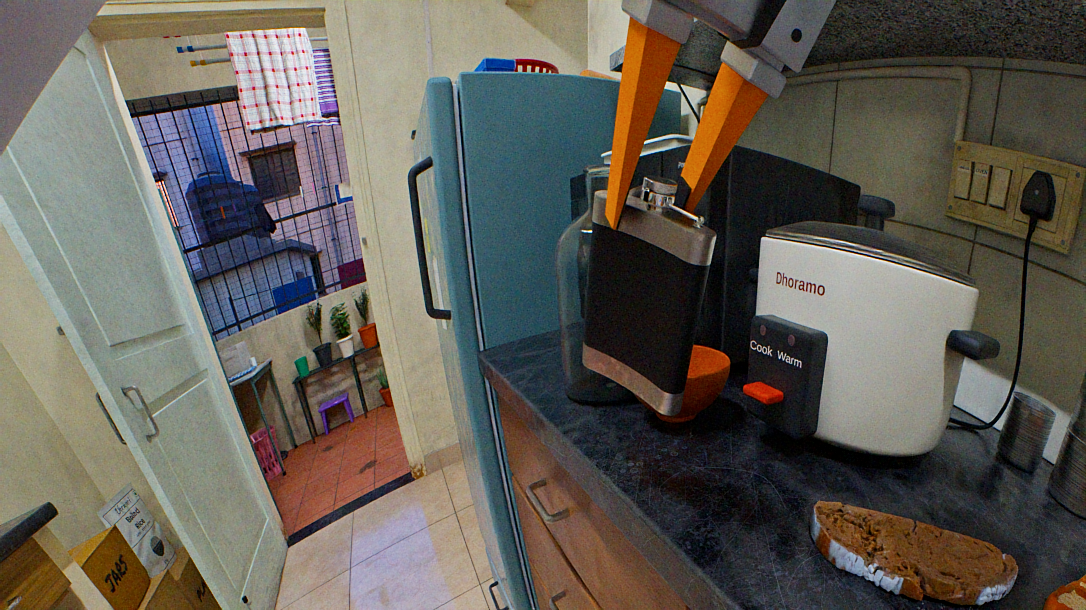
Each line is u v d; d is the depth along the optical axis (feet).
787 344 1.108
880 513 1.021
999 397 1.765
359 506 6.312
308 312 7.476
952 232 1.617
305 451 8.335
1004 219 1.341
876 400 1.135
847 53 1.461
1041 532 1.179
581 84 1.956
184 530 2.546
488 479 2.966
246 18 2.008
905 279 0.935
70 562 1.459
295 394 8.093
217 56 3.433
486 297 2.334
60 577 1.342
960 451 1.541
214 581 2.977
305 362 7.715
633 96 0.485
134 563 2.579
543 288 2.575
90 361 1.440
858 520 0.999
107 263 1.566
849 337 1.062
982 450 1.593
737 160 1.320
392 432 8.655
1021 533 1.155
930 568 0.891
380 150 3.931
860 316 1.021
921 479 1.312
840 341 1.080
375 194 4.212
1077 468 1.240
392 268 4.970
